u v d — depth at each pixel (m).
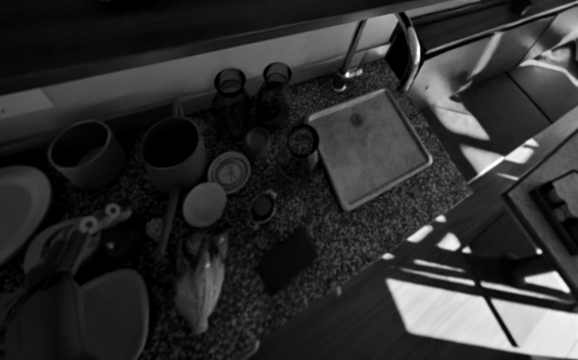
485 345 1.235
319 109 0.911
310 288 0.605
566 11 1.639
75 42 0.313
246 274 0.597
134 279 0.507
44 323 0.336
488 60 1.455
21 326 0.342
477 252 1.481
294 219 0.688
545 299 1.396
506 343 1.255
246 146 0.740
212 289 0.526
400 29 1.081
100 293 0.485
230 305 0.558
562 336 1.315
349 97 0.968
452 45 1.184
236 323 0.542
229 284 0.579
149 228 0.559
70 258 0.394
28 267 0.502
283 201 0.710
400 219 0.742
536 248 1.570
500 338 1.263
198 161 0.643
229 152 0.739
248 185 0.716
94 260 0.554
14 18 0.314
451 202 0.802
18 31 0.305
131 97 0.672
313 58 0.922
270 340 1.103
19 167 0.601
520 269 1.376
